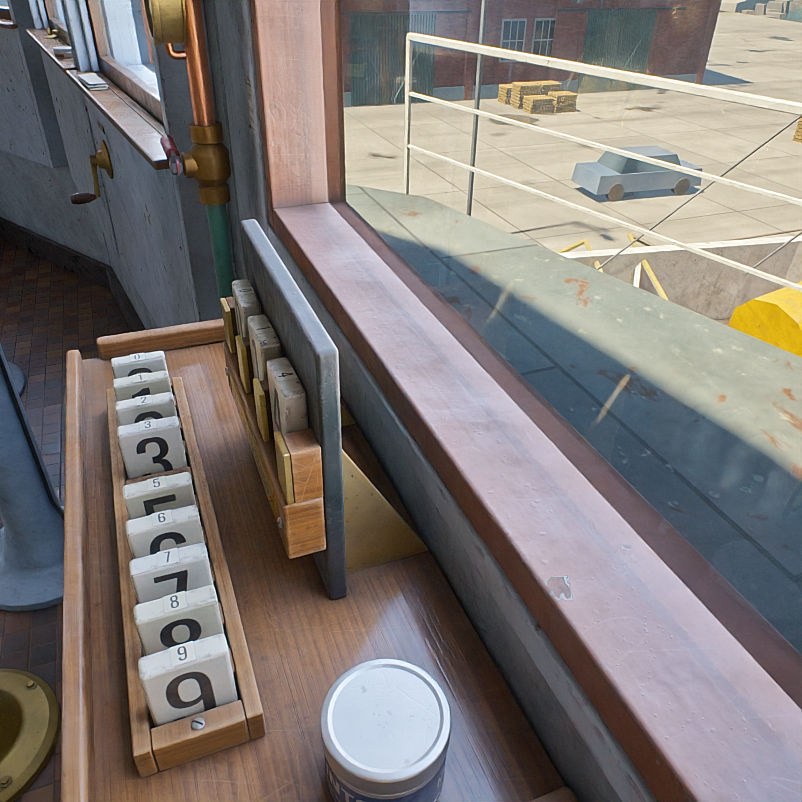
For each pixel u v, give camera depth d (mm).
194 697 373
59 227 3126
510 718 401
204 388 684
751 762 273
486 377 507
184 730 368
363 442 616
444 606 467
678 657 312
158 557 416
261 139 791
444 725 344
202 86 855
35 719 1358
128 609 433
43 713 1372
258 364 464
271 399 437
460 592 475
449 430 452
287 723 396
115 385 573
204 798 361
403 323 575
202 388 683
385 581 484
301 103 760
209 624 399
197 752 374
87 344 2643
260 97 752
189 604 388
